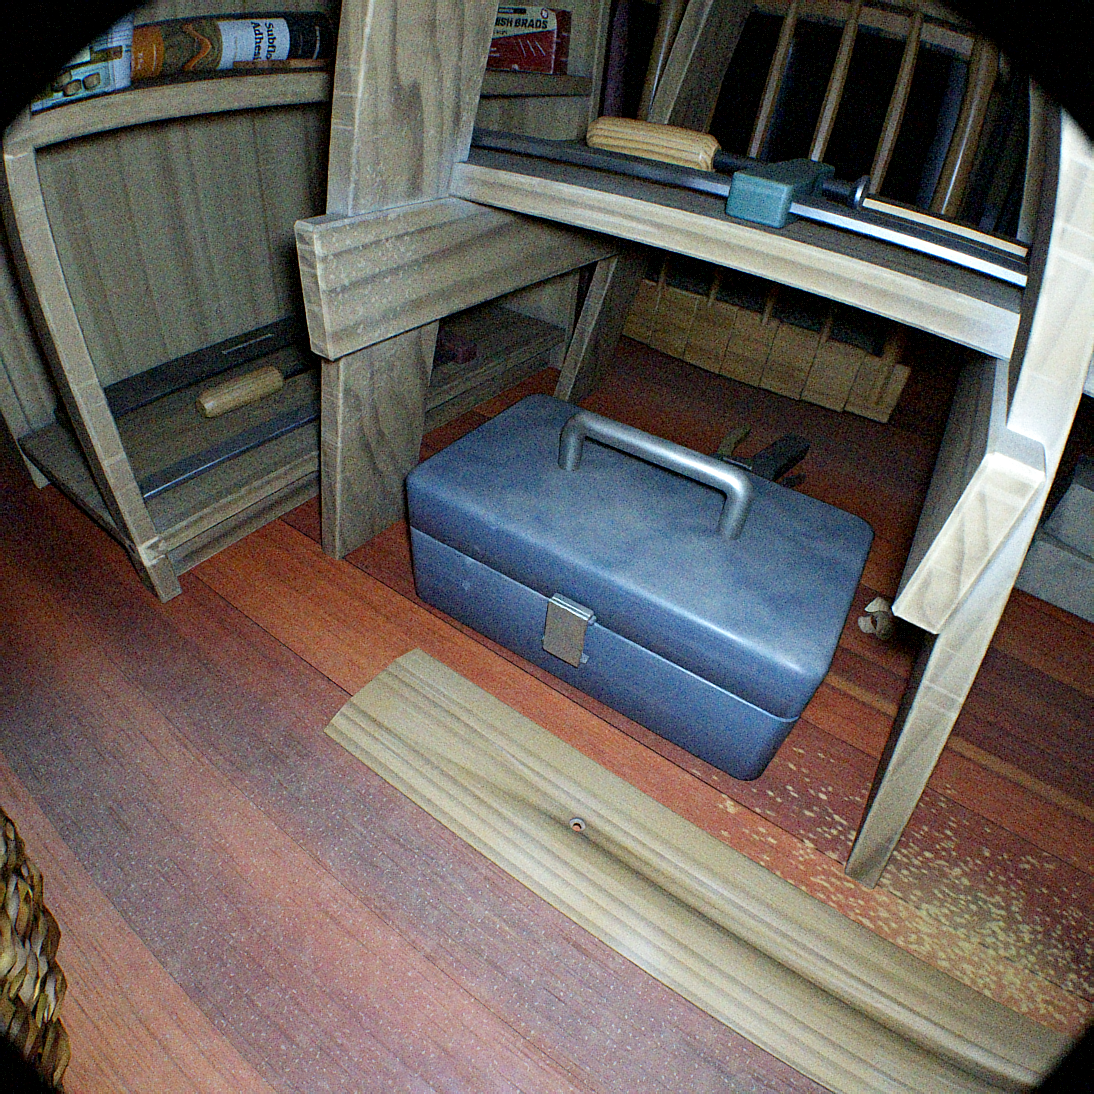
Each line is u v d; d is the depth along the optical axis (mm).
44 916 274
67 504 529
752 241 265
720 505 408
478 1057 268
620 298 646
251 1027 266
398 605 474
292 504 546
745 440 713
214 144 528
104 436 358
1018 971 305
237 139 544
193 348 615
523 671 438
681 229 280
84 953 277
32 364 487
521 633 426
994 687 463
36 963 235
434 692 407
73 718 374
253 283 637
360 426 416
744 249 269
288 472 500
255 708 396
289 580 484
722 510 404
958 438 256
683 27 433
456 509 390
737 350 759
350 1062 261
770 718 339
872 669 468
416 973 293
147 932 290
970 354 385
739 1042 280
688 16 426
